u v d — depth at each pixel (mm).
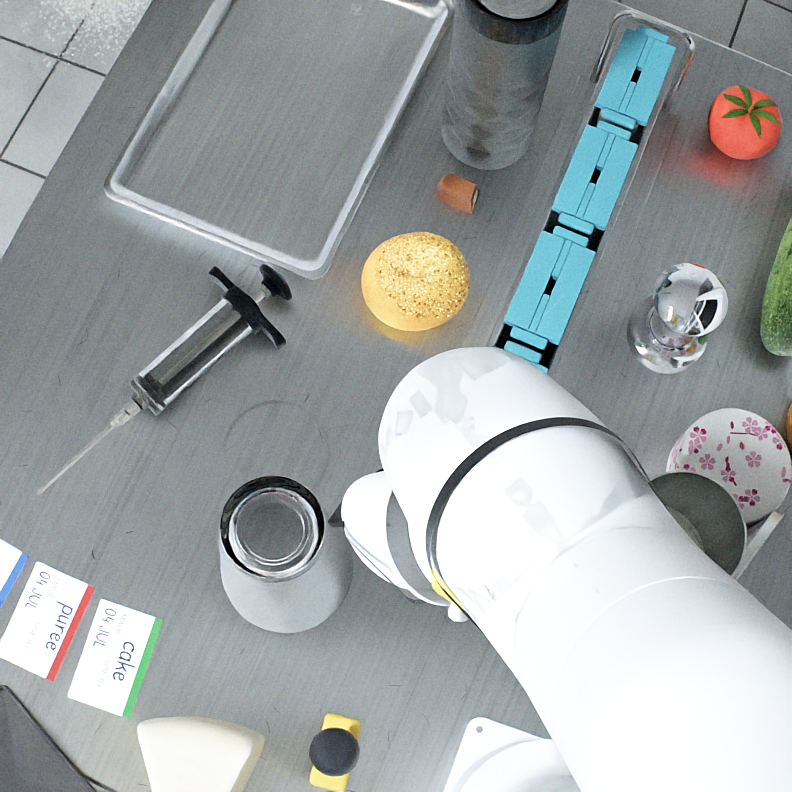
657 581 370
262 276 900
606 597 374
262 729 807
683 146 944
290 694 814
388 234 913
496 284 900
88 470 854
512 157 918
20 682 810
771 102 910
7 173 1903
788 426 865
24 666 812
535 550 421
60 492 849
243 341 886
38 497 847
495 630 439
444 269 869
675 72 963
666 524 429
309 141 932
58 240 904
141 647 819
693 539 851
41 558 835
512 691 820
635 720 323
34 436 860
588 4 979
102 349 880
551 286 860
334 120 938
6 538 838
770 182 937
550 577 411
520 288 792
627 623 354
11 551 835
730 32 2022
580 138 826
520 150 915
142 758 798
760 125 902
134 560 837
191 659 819
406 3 969
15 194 1892
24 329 883
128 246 904
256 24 962
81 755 797
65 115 1935
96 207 913
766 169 941
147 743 719
